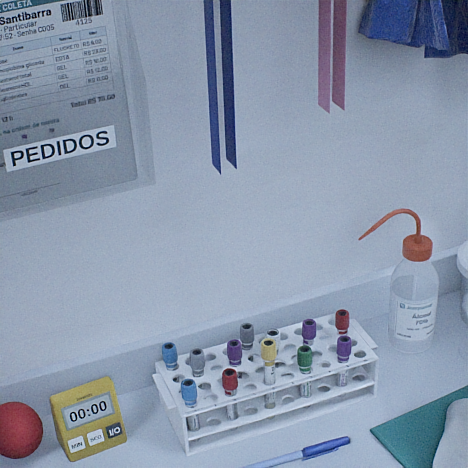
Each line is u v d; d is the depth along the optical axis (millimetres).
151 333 977
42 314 906
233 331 1005
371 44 916
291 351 949
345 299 1055
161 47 821
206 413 917
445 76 977
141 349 963
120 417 906
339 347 918
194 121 874
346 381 945
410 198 1042
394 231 1056
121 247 908
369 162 990
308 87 910
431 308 996
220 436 915
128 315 953
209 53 800
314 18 873
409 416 927
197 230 938
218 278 980
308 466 877
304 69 897
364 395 961
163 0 799
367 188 1007
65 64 773
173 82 844
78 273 901
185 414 868
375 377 945
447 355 1020
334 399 958
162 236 923
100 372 955
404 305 991
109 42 782
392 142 990
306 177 964
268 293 1020
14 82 759
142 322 965
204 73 853
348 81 927
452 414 903
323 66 856
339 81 869
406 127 988
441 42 811
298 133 932
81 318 929
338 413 944
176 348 922
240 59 862
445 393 962
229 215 946
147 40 812
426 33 842
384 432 908
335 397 961
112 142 797
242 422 903
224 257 969
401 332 1012
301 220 989
